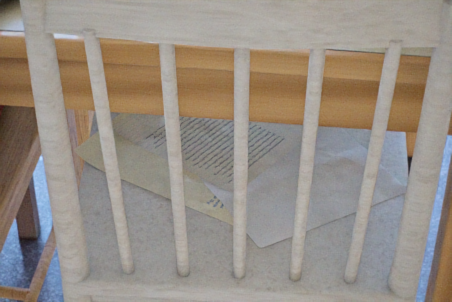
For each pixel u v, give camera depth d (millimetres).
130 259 1184
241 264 1176
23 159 1366
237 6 903
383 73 958
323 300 1184
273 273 1204
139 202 1300
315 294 1181
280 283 1191
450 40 924
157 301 1215
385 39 927
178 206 1107
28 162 1382
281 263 1217
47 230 1937
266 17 909
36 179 2053
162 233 1256
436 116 988
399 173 1347
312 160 1046
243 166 1057
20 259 1875
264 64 1051
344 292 1181
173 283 1190
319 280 1195
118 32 935
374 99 1113
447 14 907
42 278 1546
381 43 929
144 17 922
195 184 1327
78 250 1158
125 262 1185
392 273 1167
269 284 1189
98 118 1018
